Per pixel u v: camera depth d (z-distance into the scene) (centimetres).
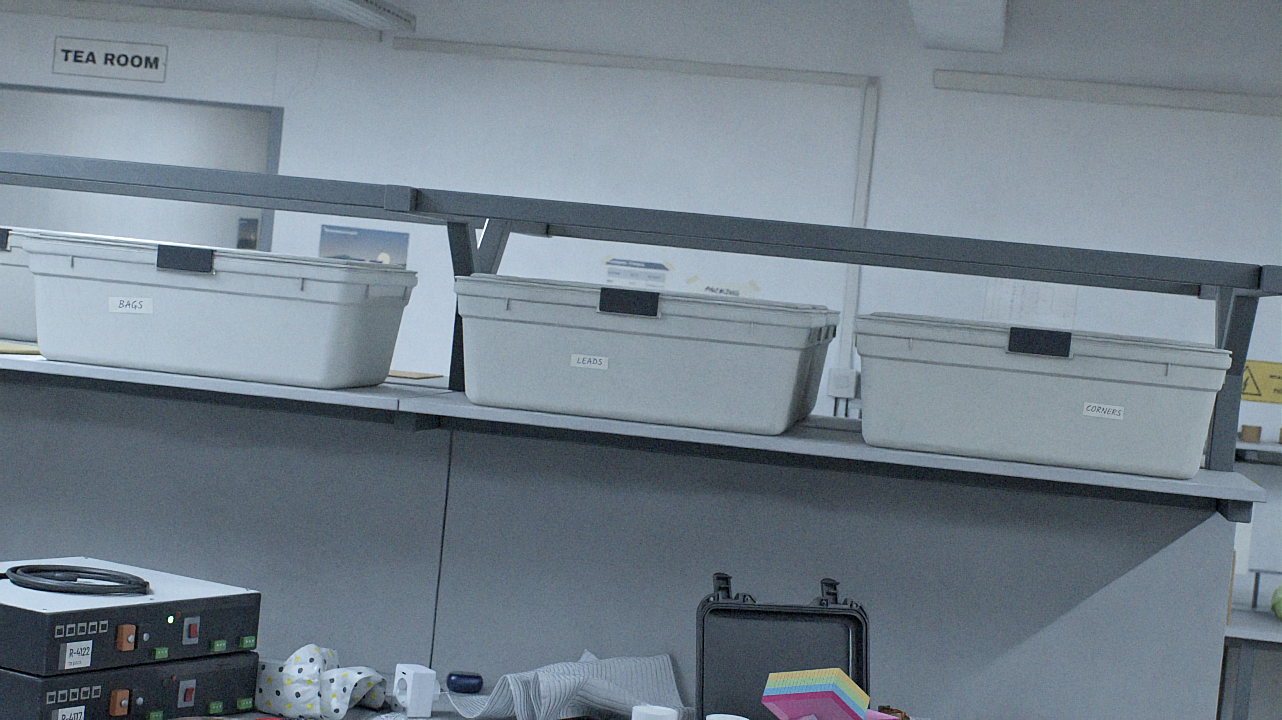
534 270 750.3
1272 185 714.2
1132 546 378.4
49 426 406.7
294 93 761.5
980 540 382.2
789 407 355.2
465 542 395.6
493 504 394.7
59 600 326.8
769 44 737.2
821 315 377.2
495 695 359.6
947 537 383.0
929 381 347.8
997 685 382.2
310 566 399.9
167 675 336.5
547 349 356.4
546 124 748.7
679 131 742.1
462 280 356.8
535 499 393.6
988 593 382.2
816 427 396.0
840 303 735.3
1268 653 717.1
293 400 380.4
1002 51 726.0
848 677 314.6
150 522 404.2
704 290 741.8
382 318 380.4
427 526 396.5
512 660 394.7
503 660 395.0
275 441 400.4
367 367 377.9
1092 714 379.9
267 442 400.6
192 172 353.1
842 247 338.1
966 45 710.4
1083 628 379.9
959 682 383.2
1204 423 342.3
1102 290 722.7
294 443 399.9
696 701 328.6
